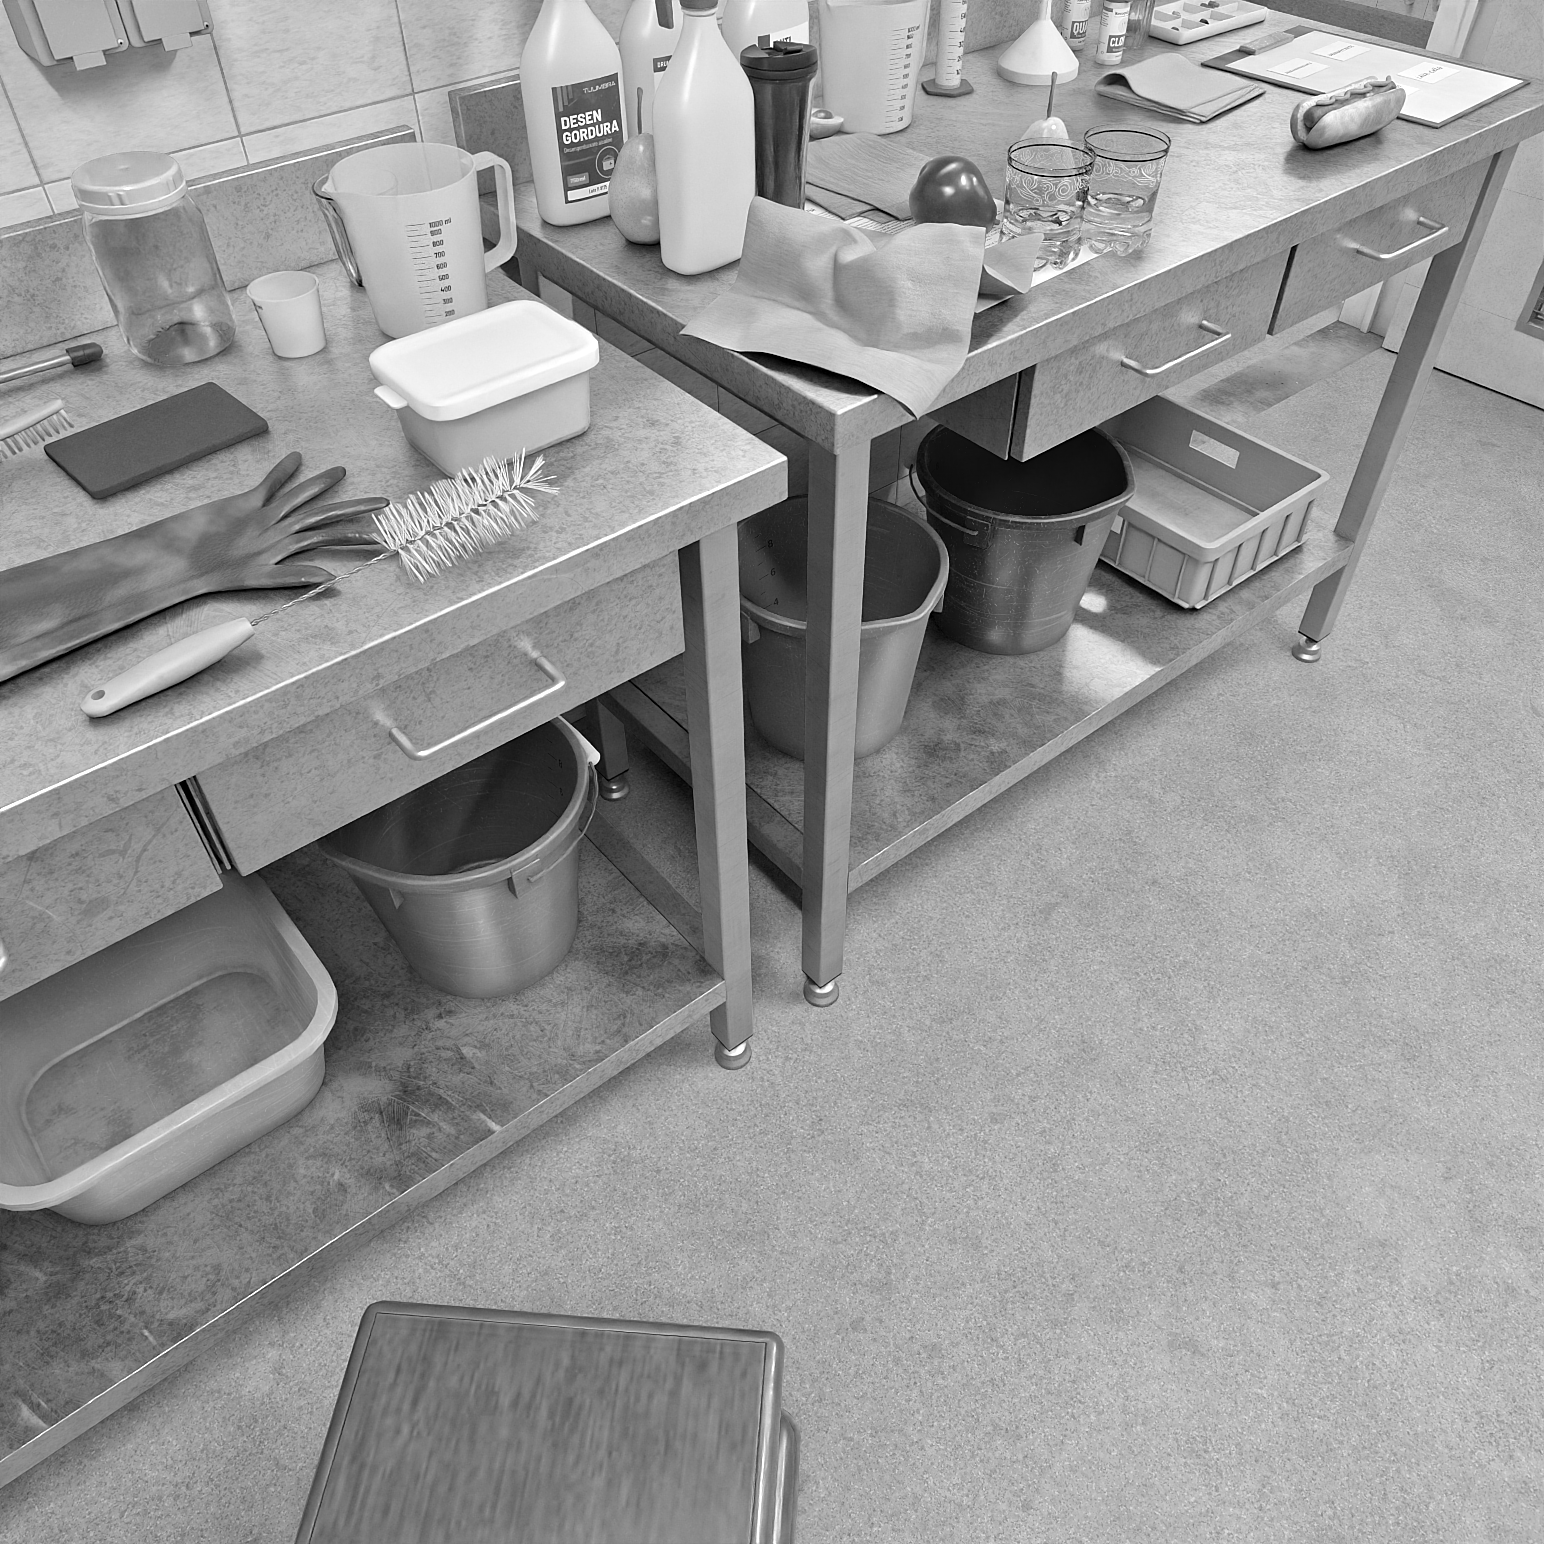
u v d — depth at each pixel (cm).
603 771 193.2
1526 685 214.2
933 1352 138.8
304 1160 133.7
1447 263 170.7
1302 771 200.5
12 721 81.3
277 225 124.1
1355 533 200.0
